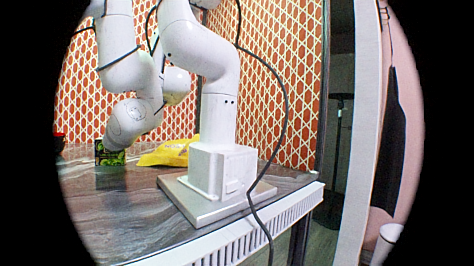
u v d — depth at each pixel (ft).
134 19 2.650
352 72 7.800
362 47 2.541
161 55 1.342
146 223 0.740
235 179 0.994
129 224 0.710
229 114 1.092
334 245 4.400
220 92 1.056
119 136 1.090
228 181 0.947
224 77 1.075
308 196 1.263
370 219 3.662
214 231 0.763
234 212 0.908
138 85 1.119
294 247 1.710
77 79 2.174
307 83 1.870
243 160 1.041
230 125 1.105
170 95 1.494
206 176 0.958
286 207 1.042
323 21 1.611
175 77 1.424
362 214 2.513
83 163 1.415
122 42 0.944
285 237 4.795
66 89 2.045
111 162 1.468
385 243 2.678
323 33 1.617
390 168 2.745
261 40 2.374
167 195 1.053
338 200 7.425
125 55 0.966
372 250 3.531
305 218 1.613
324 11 1.608
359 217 2.543
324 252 4.139
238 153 0.997
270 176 1.610
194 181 1.039
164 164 1.636
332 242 4.536
